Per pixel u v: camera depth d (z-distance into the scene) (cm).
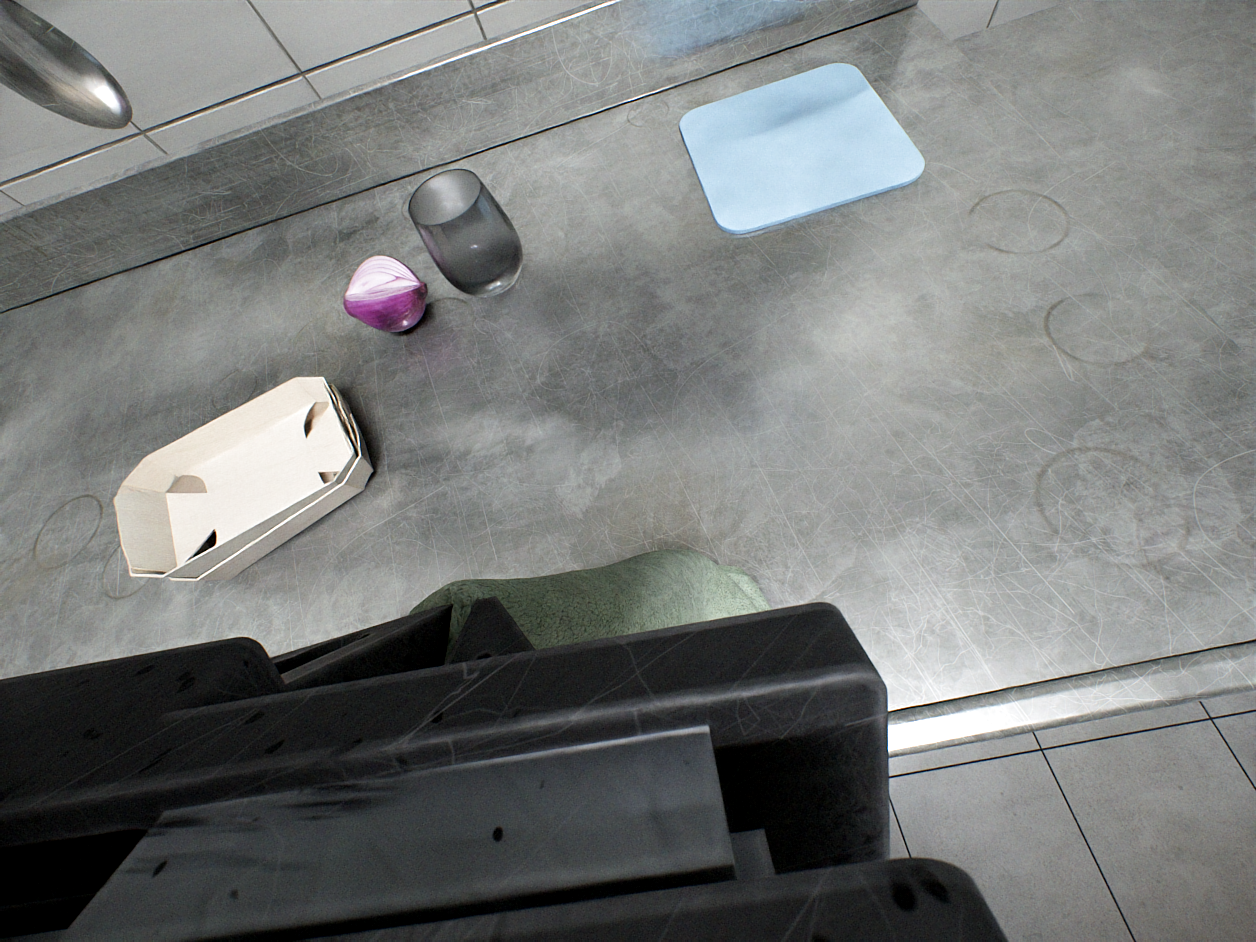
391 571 39.3
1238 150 41.8
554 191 54.6
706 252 46.5
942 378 36.7
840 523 33.9
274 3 47.1
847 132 48.6
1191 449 31.4
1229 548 28.9
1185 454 31.4
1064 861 86.8
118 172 56.1
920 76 50.5
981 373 36.3
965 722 27.4
